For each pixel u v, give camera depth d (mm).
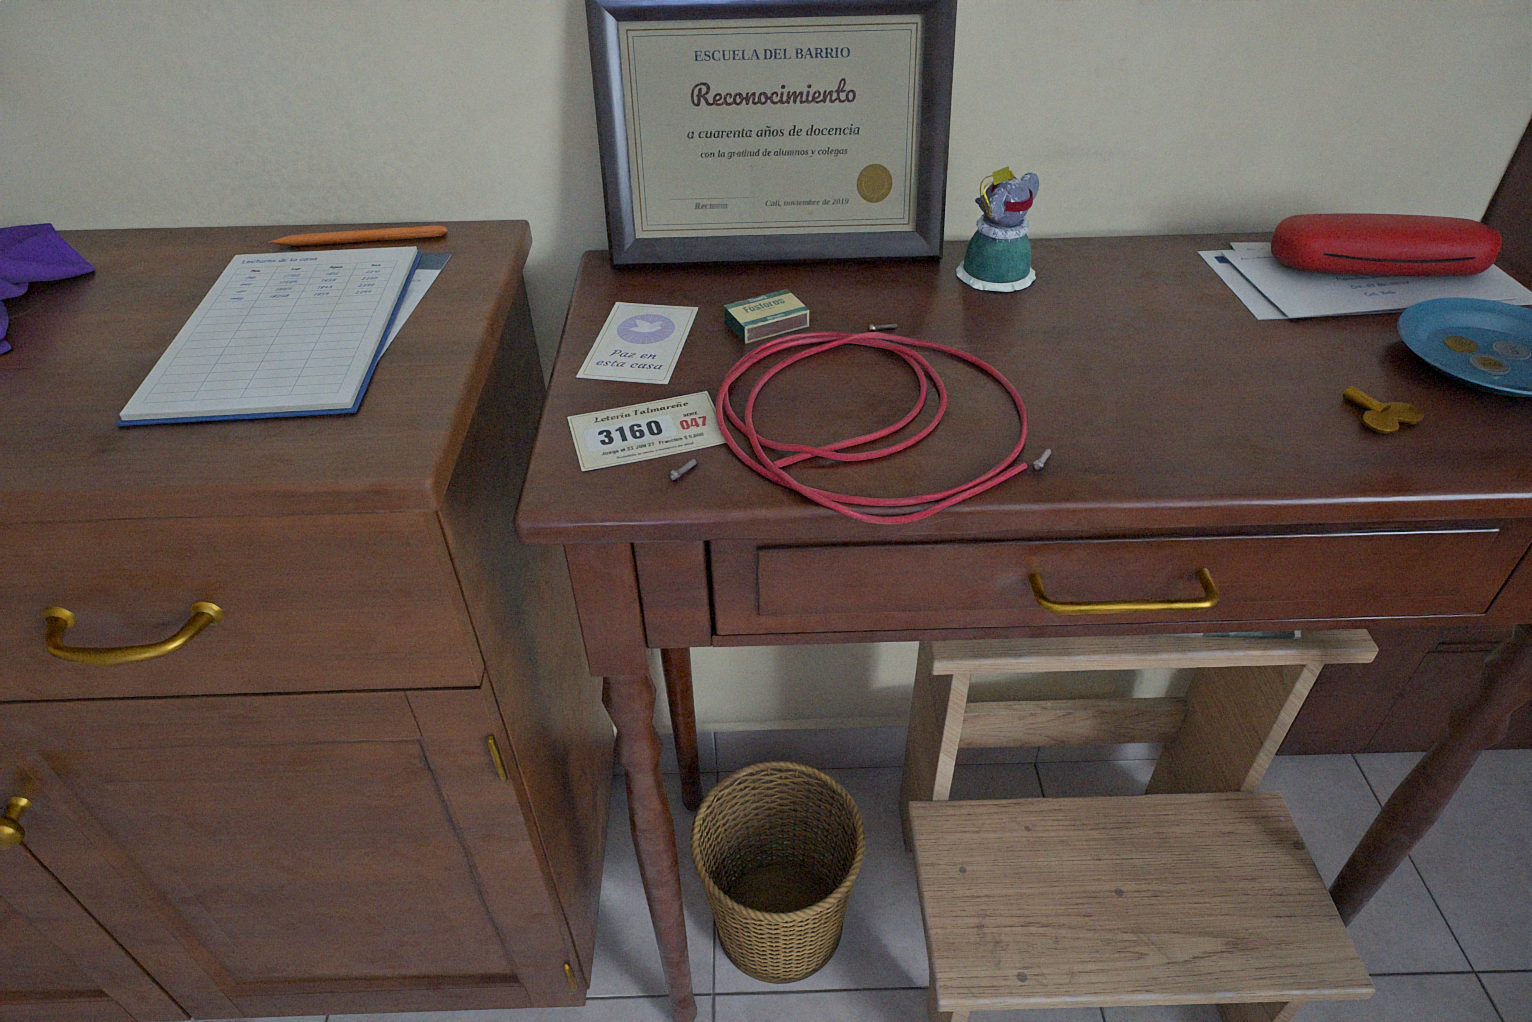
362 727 726
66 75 753
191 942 945
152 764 757
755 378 678
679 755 1242
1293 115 795
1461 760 801
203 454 589
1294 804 1318
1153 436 620
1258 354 690
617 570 626
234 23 732
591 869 1100
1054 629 685
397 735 733
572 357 702
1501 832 1283
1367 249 737
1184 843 1006
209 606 635
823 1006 1131
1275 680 971
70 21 729
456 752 749
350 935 938
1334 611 676
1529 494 577
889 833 1295
